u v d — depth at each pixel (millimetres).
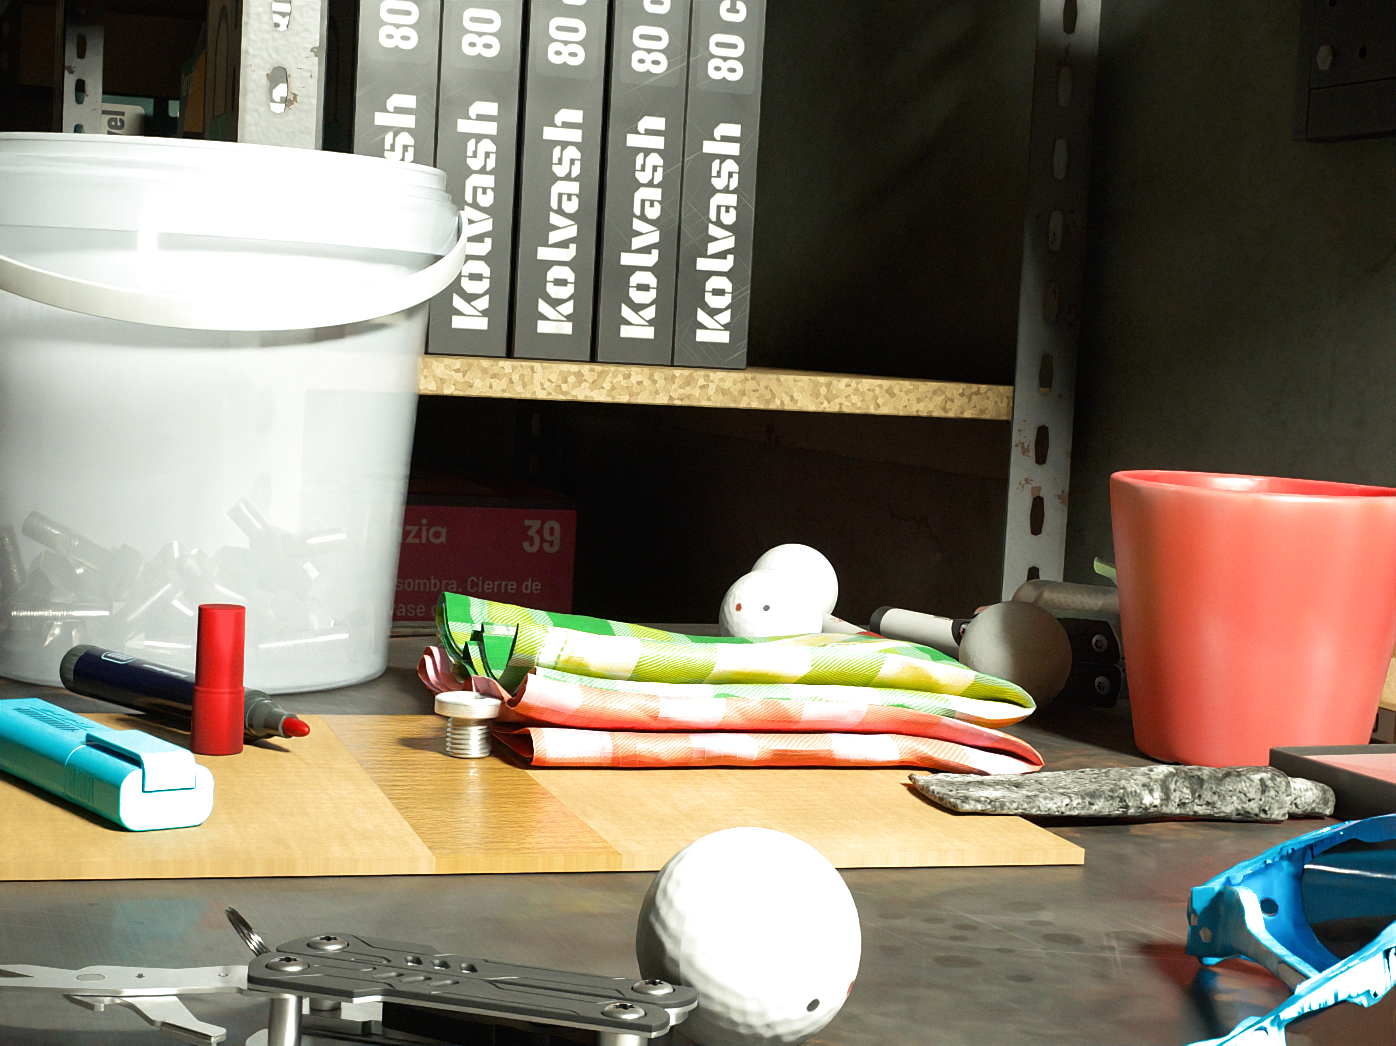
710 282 1300
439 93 1238
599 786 676
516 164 1266
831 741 716
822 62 1611
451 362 1133
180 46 3319
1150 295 1204
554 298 1270
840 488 1565
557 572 1726
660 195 1285
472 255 1252
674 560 1866
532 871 581
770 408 1194
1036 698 874
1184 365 1172
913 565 1458
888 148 1507
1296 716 768
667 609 1879
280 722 698
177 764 587
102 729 633
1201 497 760
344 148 1243
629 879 581
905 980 501
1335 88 1030
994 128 1370
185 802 590
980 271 1382
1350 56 1020
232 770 670
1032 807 665
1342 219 1053
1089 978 511
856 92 1556
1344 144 1053
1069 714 894
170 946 497
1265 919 518
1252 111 1122
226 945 500
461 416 2502
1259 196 1114
